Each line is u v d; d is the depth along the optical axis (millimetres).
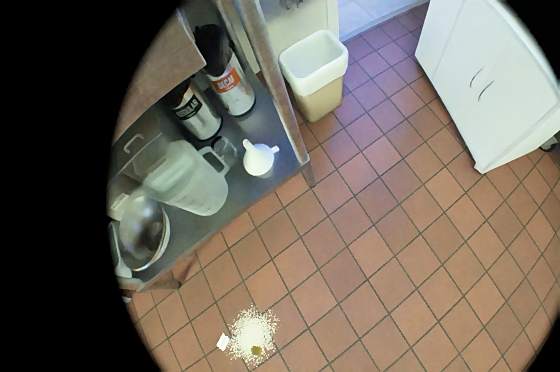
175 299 894
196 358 824
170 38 244
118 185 666
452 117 1071
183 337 847
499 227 970
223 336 853
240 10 303
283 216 999
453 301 884
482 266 924
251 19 319
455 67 929
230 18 774
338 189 1033
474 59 807
